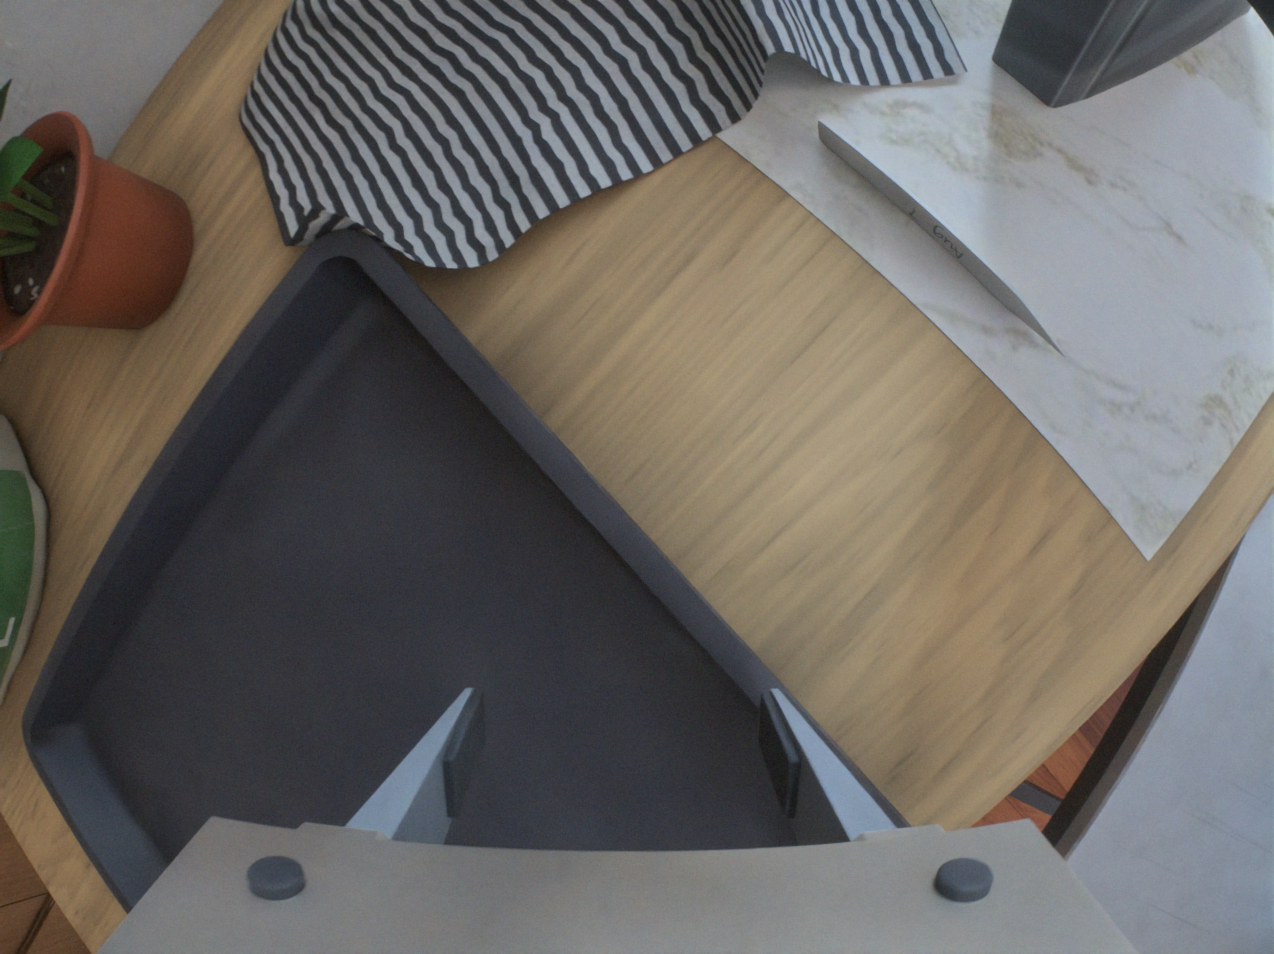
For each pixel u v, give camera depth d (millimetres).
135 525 263
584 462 247
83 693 311
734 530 234
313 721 276
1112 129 192
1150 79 185
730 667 201
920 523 218
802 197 224
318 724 276
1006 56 193
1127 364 197
